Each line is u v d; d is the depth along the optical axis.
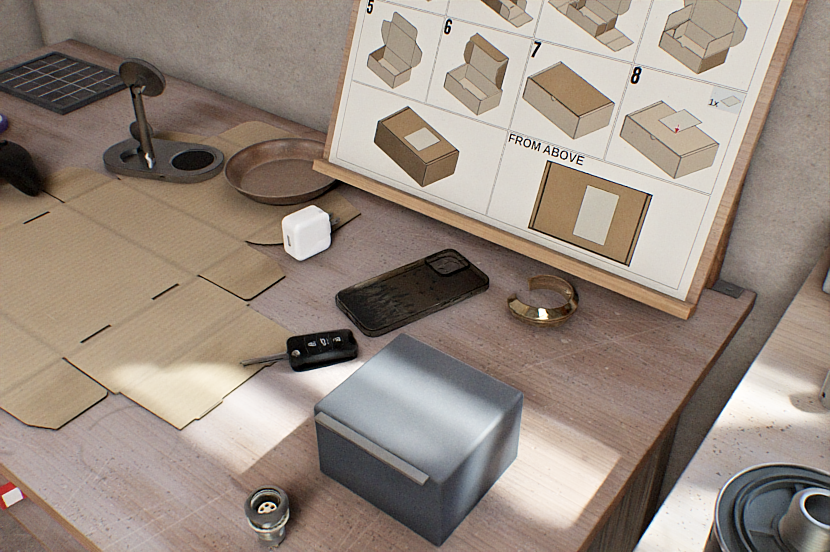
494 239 0.806
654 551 0.484
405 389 0.628
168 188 1.015
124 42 1.350
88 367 0.755
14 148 0.999
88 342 0.784
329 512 0.628
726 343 0.800
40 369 0.754
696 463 0.537
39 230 0.940
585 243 0.767
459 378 0.638
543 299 0.838
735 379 0.921
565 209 0.774
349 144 0.909
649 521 1.047
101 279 0.864
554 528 0.615
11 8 1.442
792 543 0.340
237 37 1.169
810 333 0.641
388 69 0.867
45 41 1.506
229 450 0.678
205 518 0.624
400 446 0.582
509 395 0.623
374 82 0.879
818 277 0.699
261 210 0.973
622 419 0.704
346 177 0.901
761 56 0.660
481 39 0.800
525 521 0.620
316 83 1.114
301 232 0.870
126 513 0.628
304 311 0.824
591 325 0.805
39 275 0.870
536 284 0.847
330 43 1.062
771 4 0.651
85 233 0.935
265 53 1.148
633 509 1.008
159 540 0.608
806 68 0.718
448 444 0.584
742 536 0.342
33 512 1.332
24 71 1.299
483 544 0.604
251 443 0.684
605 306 0.828
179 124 1.164
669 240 0.722
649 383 0.739
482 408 0.612
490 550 0.600
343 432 0.593
